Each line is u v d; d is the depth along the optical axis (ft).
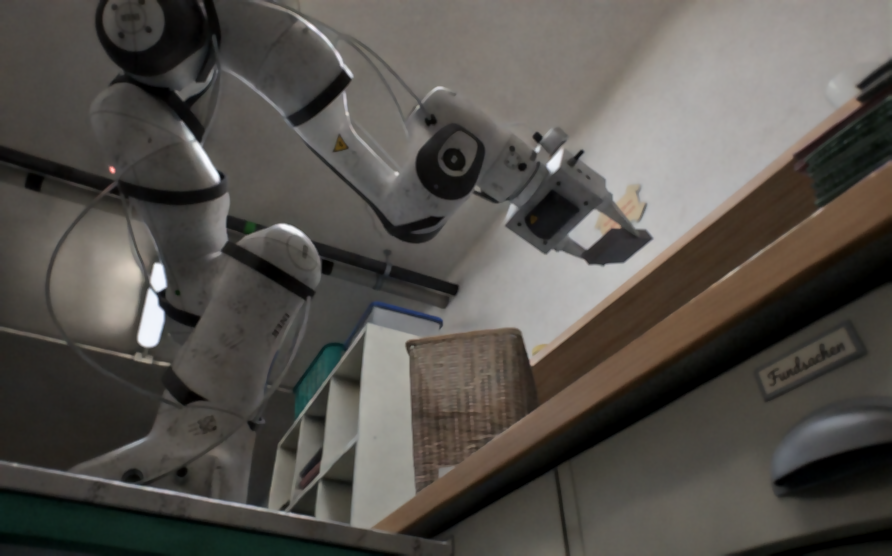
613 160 5.590
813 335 1.329
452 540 2.487
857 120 1.438
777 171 3.063
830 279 1.306
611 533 1.708
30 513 1.311
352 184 2.900
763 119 4.118
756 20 4.438
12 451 13.362
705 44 4.870
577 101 6.064
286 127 6.391
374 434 5.983
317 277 2.526
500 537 2.191
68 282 8.592
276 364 10.214
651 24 5.431
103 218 7.553
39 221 7.630
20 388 11.079
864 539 1.290
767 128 4.064
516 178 2.746
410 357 3.900
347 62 5.789
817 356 1.303
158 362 10.133
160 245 2.550
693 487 1.502
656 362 1.593
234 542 1.472
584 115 6.171
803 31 4.030
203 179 2.547
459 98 2.758
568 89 5.960
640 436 1.707
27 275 8.487
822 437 1.167
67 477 1.375
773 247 1.366
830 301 1.366
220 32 2.445
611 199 2.779
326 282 8.434
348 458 6.304
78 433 12.538
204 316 2.369
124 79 2.533
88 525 1.349
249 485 14.664
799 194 3.177
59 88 6.116
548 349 4.450
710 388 1.536
